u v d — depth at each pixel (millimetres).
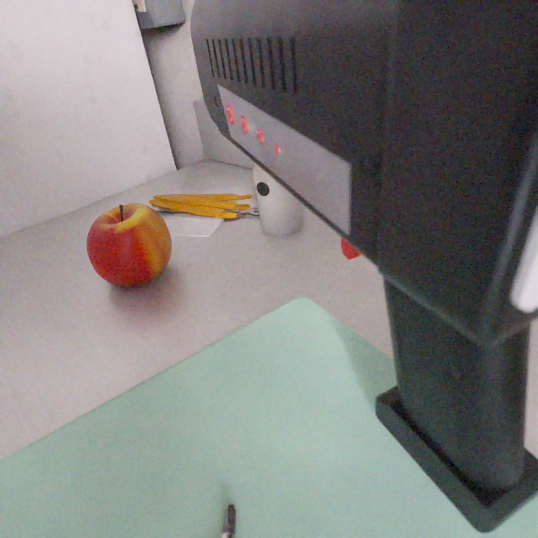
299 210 373
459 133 81
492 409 132
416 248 106
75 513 178
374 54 99
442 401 147
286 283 311
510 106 70
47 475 195
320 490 174
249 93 174
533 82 65
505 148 73
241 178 524
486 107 74
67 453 204
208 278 330
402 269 114
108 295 326
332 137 128
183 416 215
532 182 74
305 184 155
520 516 157
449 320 106
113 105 510
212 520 169
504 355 123
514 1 63
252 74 165
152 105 548
